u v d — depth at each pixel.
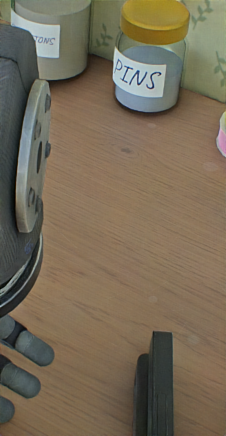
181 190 0.780
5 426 0.585
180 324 0.662
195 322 0.664
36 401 0.601
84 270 0.698
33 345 0.516
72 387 0.612
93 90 0.889
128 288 0.686
